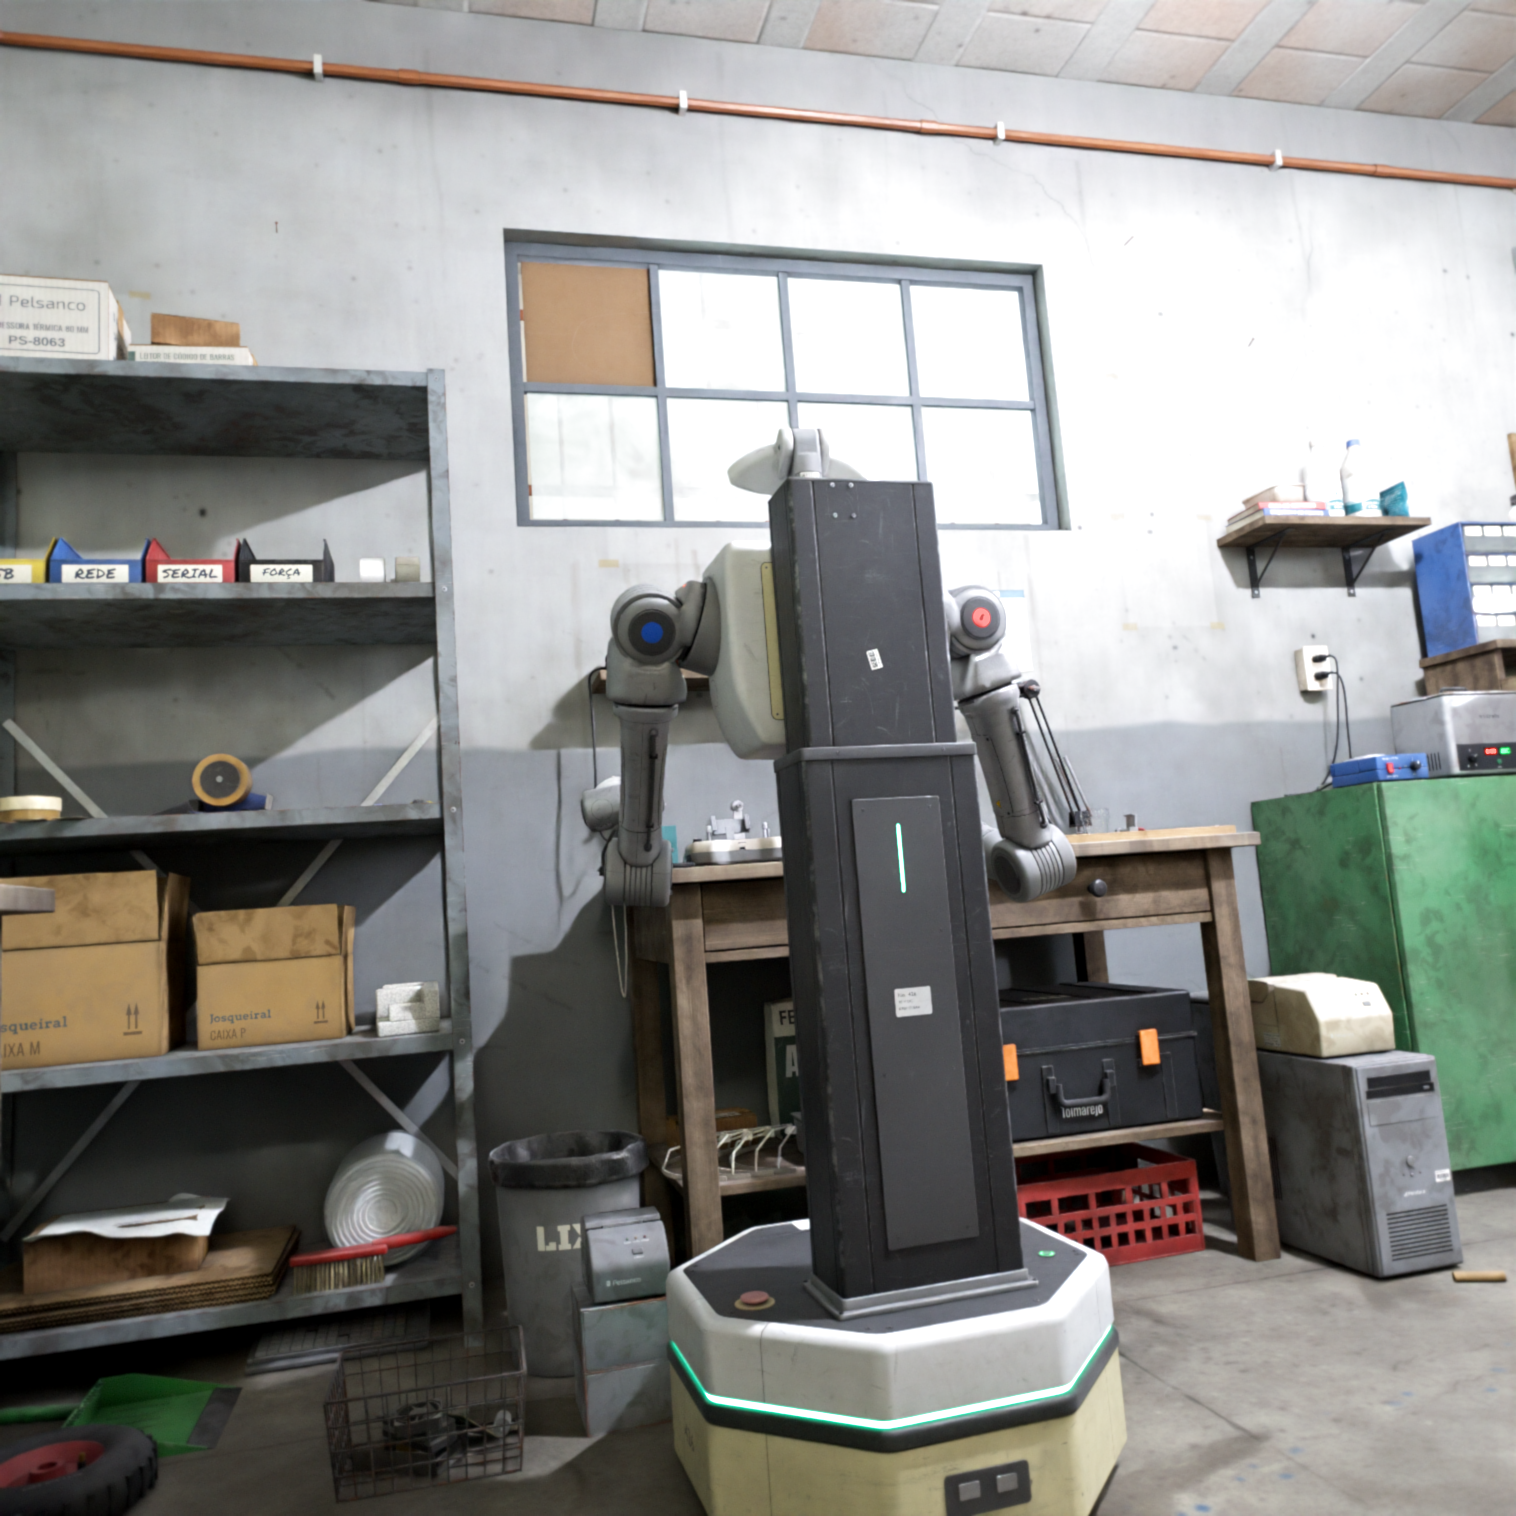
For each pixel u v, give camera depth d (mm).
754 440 4536
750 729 1595
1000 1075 1454
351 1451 1561
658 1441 1670
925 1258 1396
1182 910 2324
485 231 2823
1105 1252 2285
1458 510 3394
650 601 1624
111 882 2121
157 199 2652
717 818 2756
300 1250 2365
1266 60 3267
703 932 2102
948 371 4778
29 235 2576
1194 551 3165
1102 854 2248
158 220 2646
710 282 3149
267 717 2553
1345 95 3440
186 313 2632
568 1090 2592
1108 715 3035
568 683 2718
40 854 2379
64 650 2477
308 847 2536
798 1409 1317
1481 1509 1346
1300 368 3332
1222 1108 2330
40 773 2434
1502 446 3465
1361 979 2734
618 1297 1733
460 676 2662
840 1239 1374
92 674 2483
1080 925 2270
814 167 3056
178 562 2211
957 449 4737
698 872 2060
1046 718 2920
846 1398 1290
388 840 2576
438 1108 2524
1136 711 3056
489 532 2723
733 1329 1367
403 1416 1577
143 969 2132
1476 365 3485
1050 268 3183
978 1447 1290
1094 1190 2296
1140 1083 2335
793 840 1486
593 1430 1701
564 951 2631
